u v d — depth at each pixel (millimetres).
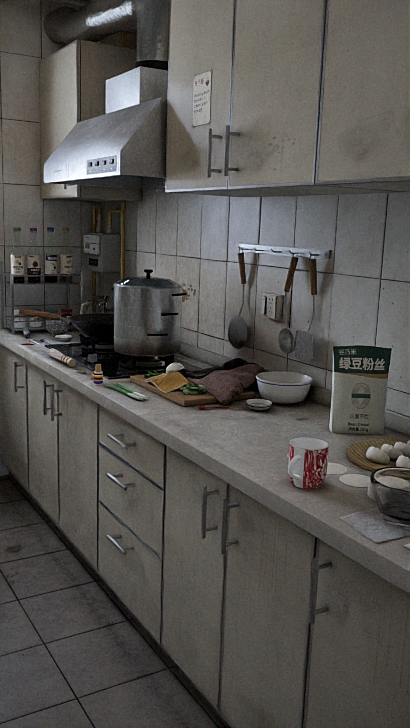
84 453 2533
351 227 2048
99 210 3487
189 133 2186
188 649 1930
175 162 2277
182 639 1957
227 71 1977
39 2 3328
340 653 1364
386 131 1477
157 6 2582
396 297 1916
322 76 1636
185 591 1919
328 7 1601
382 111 1483
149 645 2258
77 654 2196
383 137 1486
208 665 1836
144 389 2323
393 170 1468
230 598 1713
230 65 1962
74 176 2639
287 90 1752
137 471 2140
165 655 2203
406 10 1407
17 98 3361
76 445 2602
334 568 1361
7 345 3198
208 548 1789
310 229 2209
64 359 2657
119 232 3480
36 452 3059
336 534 1288
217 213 2677
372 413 1882
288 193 2132
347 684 1353
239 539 1656
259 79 1850
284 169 1786
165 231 3056
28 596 2525
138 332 2542
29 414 3110
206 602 1820
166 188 2344
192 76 2145
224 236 2646
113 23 2807
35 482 3107
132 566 2227
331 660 1390
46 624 2354
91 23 2895
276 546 1526
